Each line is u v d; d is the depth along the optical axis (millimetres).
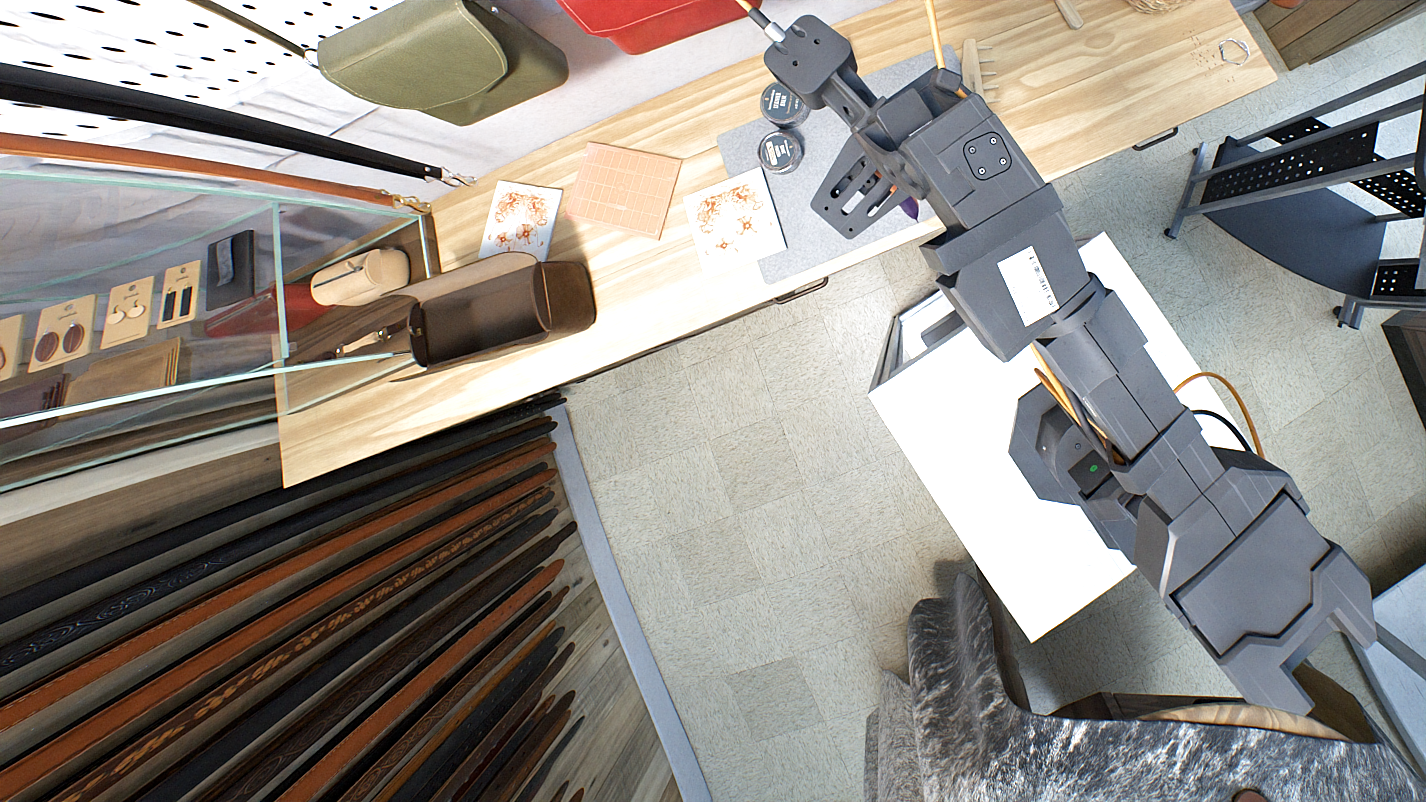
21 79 249
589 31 387
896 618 1312
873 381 660
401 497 863
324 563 698
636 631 1281
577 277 615
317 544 644
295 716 623
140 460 543
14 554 528
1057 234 177
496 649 793
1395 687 1012
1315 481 1349
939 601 1043
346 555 729
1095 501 415
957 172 177
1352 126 895
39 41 277
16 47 278
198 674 518
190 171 333
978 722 639
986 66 702
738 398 1476
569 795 875
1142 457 180
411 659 662
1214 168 1417
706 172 678
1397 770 527
